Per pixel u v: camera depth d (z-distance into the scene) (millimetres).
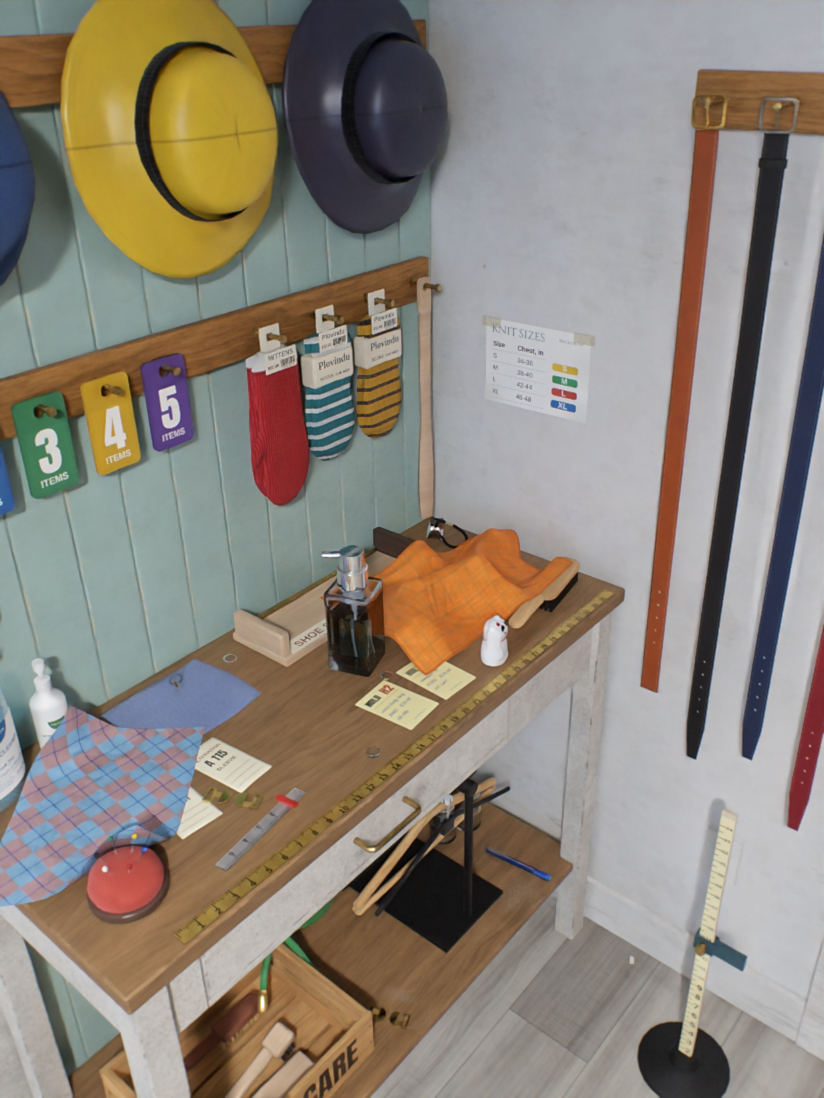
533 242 1586
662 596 1628
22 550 1273
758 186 1278
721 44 1286
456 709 1412
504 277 1649
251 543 1596
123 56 1111
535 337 1654
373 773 1300
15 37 1049
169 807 1248
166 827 1217
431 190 1677
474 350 1750
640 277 1488
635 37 1355
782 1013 1867
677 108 1355
